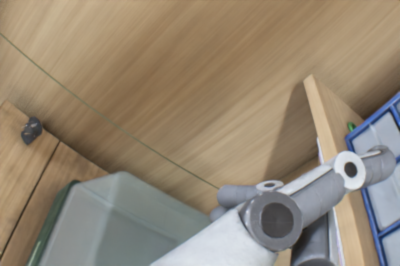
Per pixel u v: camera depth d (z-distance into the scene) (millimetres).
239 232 81
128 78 592
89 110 632
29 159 535
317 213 95
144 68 580
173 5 531
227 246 75
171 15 538
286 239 82
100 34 564
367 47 527
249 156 639
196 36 547
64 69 601
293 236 83
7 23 578
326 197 98
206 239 79
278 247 80
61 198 472
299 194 98
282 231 84
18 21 573
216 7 526
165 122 623
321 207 97
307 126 599
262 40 539
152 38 557
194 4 527
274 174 657
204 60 563
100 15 550
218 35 543
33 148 560
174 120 618
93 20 555
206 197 705
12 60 610
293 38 533
